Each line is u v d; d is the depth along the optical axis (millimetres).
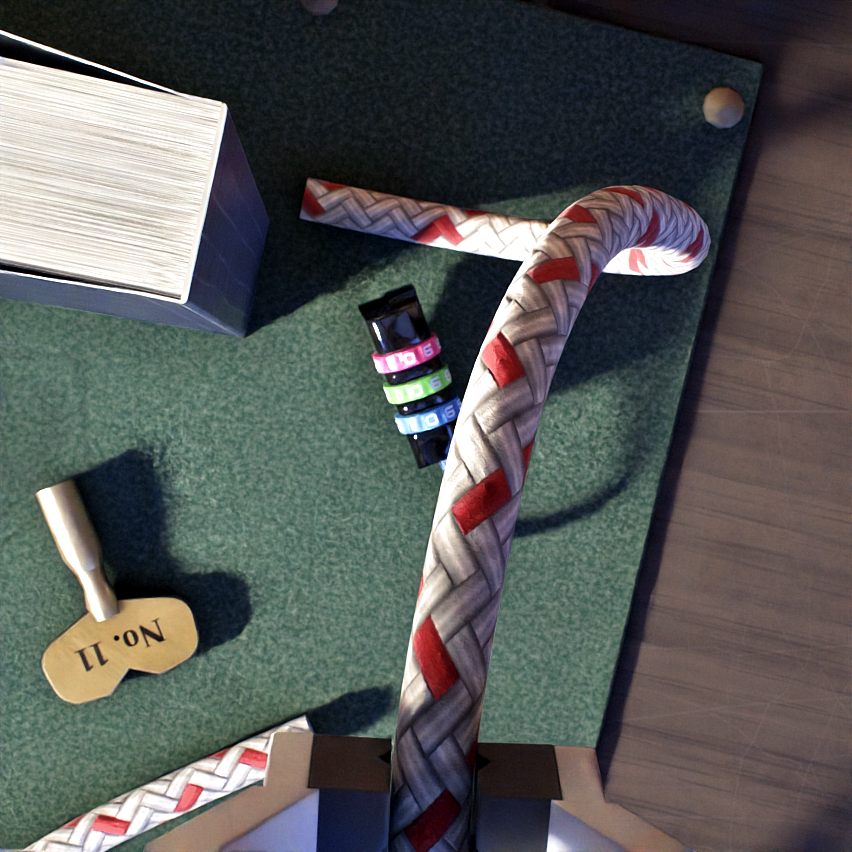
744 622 454
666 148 448
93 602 434
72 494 433
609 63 447
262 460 444
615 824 208
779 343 453
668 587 453
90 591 434
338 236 444
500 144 445
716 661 454
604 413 448
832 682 455
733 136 448
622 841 204
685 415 452
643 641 452
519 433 227
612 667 449
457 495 223
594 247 254
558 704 449
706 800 454
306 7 441
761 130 452
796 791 455
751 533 453
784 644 454
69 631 436
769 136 452
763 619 454
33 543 441
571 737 449
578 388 448
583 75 446
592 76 446
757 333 453
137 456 442
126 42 440
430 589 221
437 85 444
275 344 443
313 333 444
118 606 436
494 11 445
